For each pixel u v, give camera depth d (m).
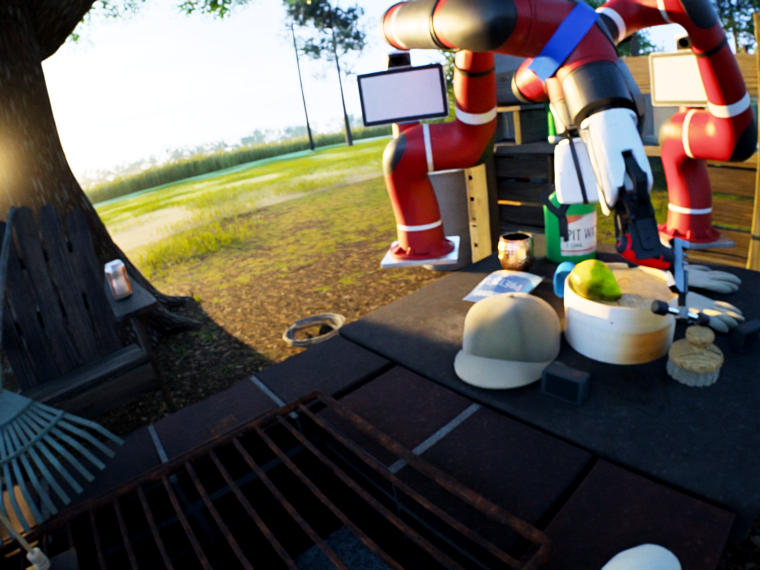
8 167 1.603
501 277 0.963
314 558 0.708
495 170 1.959
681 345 0.591
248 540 0.641
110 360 1.293
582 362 0.675
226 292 2.839
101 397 1.082
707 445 0.442
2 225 1.287
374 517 0.641
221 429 0.628
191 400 1.625
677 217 1.107
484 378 0.638
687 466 0.423
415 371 0.758
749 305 0.724
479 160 1.105
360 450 0.581
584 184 0.629
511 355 0.668
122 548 0.495
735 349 0.598
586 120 0.444
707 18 0.634
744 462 0.396
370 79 1.136
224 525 0.437
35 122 1.666
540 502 0.439
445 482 0.467
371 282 2.614
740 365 0.564
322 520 0.745
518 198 1.929
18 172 1.639
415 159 1.105
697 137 0.902
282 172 12.723
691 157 0.977
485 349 0.689
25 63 1.524
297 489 0.694
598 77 0.427
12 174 1.625
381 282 2.590
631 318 0.612
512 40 0.442
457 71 0.910
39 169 1.727
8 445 0.486
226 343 2.089
